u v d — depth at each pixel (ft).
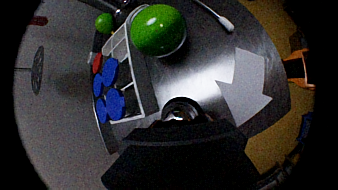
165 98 0.566
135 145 0.183
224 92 0.406
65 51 0.628
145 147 0.174
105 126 0.813
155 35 0.280
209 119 0.320
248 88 0.337
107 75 0.425
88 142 0.685
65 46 0.617
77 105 0.735
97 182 0.445
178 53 0.527
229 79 0.395
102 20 0.660
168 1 0.557
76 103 0.729
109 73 0.415
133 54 0.531
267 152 1.342
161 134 0.212
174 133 0.207
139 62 0.565
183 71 0.514
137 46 0.351
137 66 0.530
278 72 0.210
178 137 0.186
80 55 0.886
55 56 0.472
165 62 0.567
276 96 0.226
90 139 0.728
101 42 1.071
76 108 0.711
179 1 0.509
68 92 0.653
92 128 0.820
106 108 0.430
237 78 0.369
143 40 0.304
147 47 0.331
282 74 0.188
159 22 0.250
